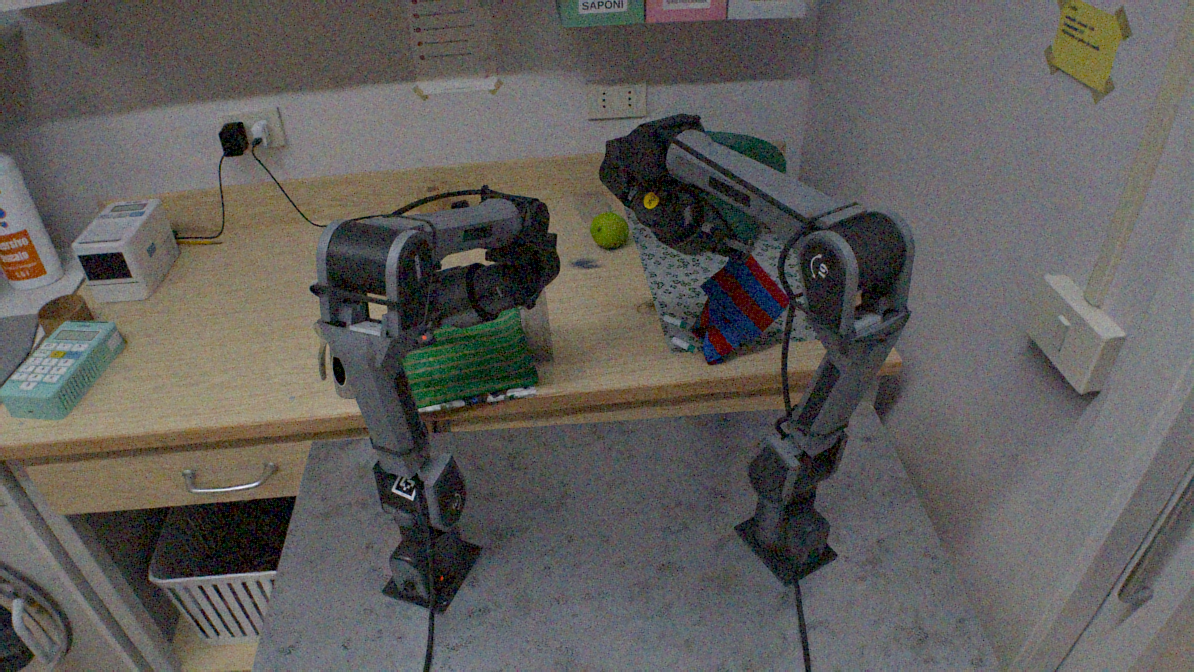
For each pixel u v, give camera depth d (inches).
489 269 37.03
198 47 52.72
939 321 44.28
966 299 41.14
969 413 41.88
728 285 42.65
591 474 40.32
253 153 53.62
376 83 56.15
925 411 46.96
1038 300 33.04
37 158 55.72
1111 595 34.27
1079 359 30.64
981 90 37.43
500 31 54.99
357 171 60.18
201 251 58.41
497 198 34.52
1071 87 30.80
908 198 46.45
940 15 40.20
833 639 32.44
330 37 53.66
